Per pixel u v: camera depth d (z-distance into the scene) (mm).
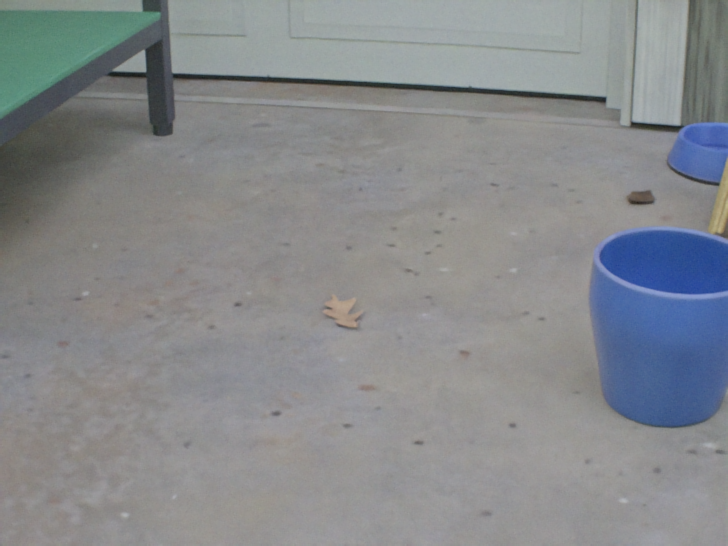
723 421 1346
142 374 1457
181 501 1228
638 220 1857
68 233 1836
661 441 1314
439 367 1467
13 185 2021
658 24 2132
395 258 1742
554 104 2370
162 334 1547
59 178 2045
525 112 2325
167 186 2001
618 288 1280
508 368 1462
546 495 1231
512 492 1237
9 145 2205
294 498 1233
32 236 1828
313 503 1225
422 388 1424
